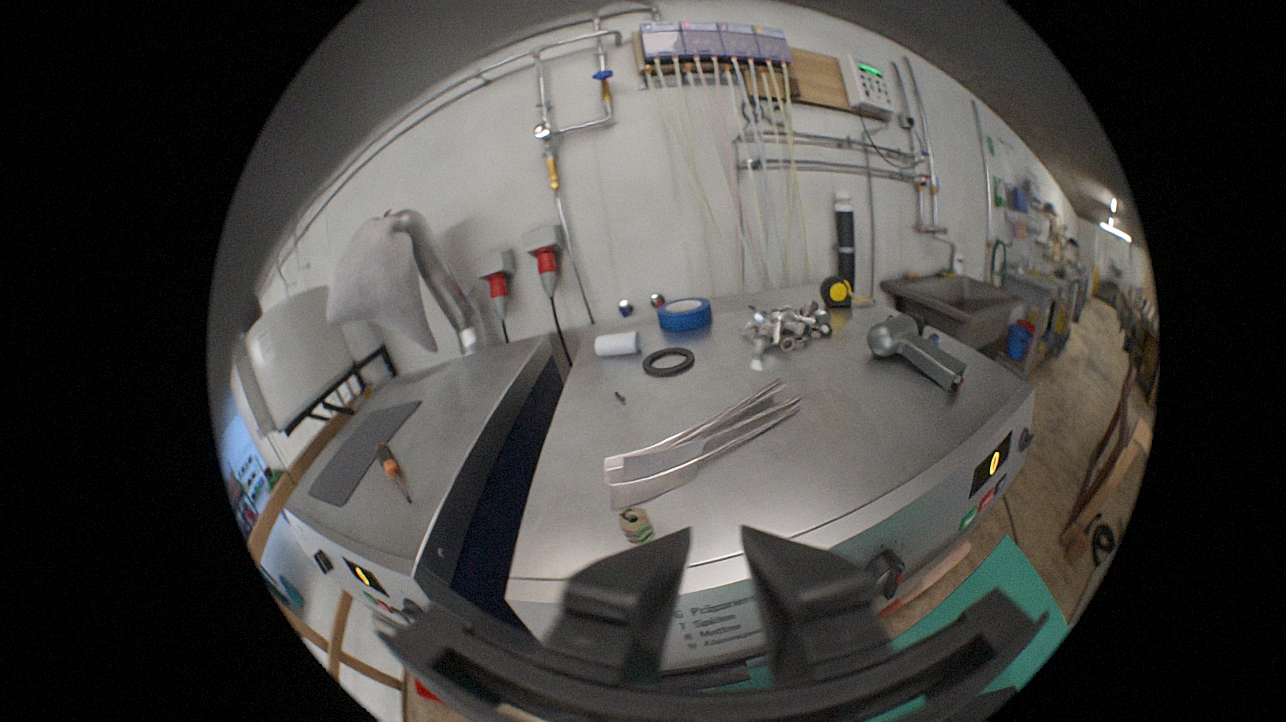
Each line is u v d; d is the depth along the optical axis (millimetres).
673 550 85
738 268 955
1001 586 83
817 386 351
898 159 908
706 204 925
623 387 429
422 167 637
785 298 698
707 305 609
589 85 669
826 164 836
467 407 437
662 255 978
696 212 932
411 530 187
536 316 987
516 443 473
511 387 501
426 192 688
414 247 543
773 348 466
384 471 271
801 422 298
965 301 1143
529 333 1008
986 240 1168
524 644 231
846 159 900
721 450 273
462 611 170
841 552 166
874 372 350
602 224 899
